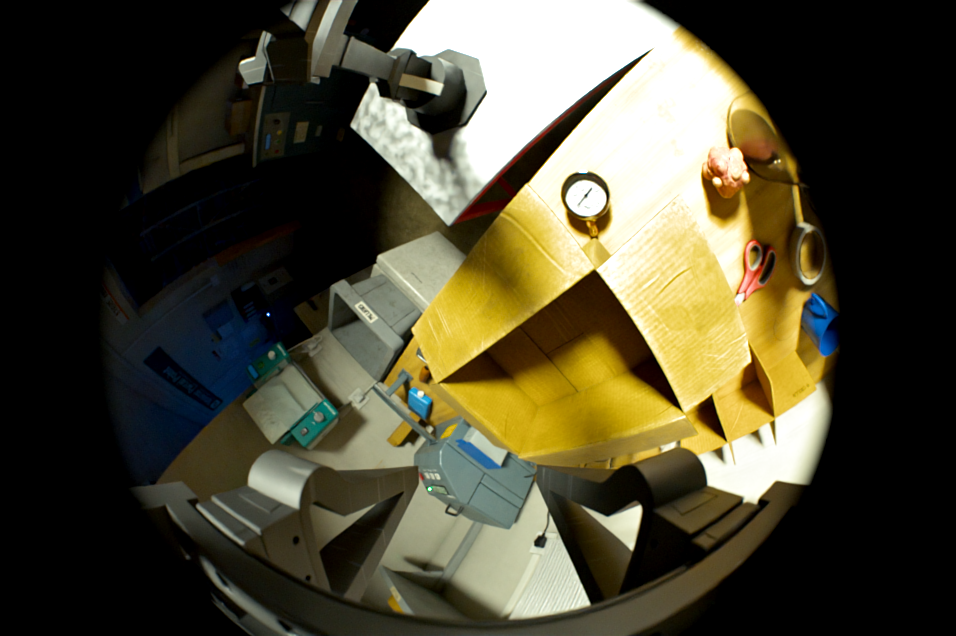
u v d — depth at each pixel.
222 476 0.522
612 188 0.253
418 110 0.319
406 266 1.075
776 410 0.144
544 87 0.251
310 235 2.177
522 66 0.236
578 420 0.402
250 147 0.713
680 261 0.163
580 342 0.415
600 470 0.064
